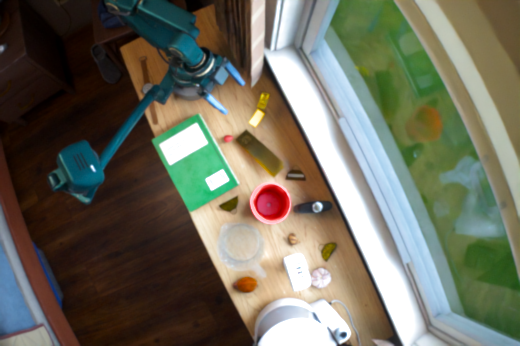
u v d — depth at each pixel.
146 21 0.778
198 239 1.766
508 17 0.240
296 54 0.969
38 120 1.803
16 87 1.391
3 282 1.193
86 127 1.807
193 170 1.045
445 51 0.355
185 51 0.715
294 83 0.960
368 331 1.041
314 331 0.793
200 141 1.053
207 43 1.121
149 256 1.750
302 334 0.791
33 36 1.375
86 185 0.618
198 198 1.037
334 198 1.113
